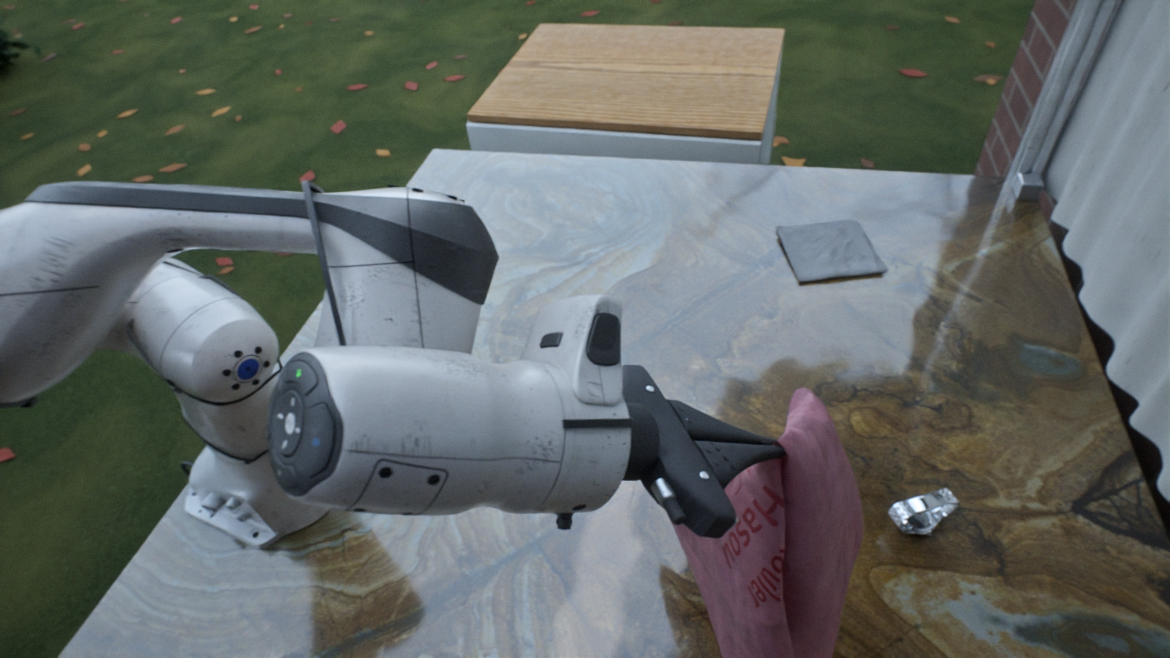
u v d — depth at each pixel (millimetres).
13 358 368
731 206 1380
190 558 927
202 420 786
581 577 856
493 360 1138
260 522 934
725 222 1344
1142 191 970
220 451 832
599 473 384
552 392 376
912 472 915
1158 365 919
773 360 1079
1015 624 767
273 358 731
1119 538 825
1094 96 1172
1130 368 957
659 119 1729
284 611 861
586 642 798
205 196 387
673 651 782
